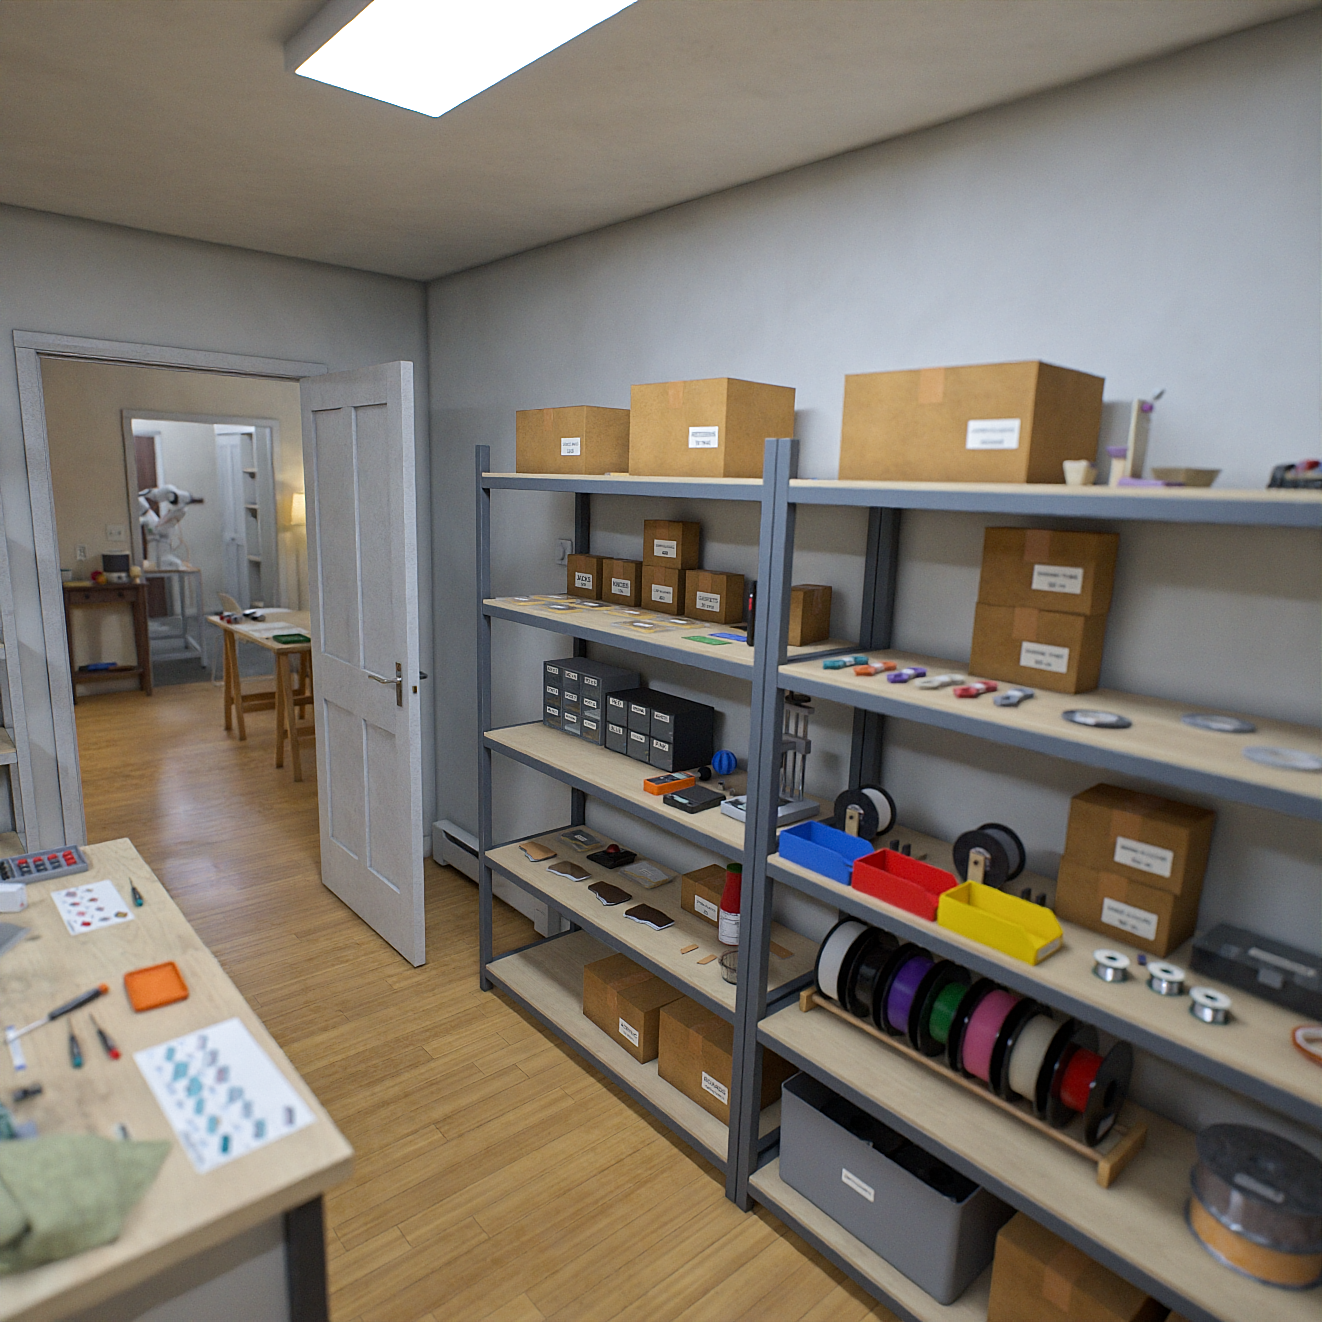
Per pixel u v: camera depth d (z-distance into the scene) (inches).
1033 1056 65.78
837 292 84.52
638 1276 76.72
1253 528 61.18
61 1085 47.89
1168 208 63.02
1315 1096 48.02
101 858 75.77
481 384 133.57
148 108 77.26
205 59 67.68
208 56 67.17
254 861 155.83
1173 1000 56.65
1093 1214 59.71
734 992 84.54
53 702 118.72
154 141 85.02
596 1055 100.14
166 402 266.28
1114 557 66.56
